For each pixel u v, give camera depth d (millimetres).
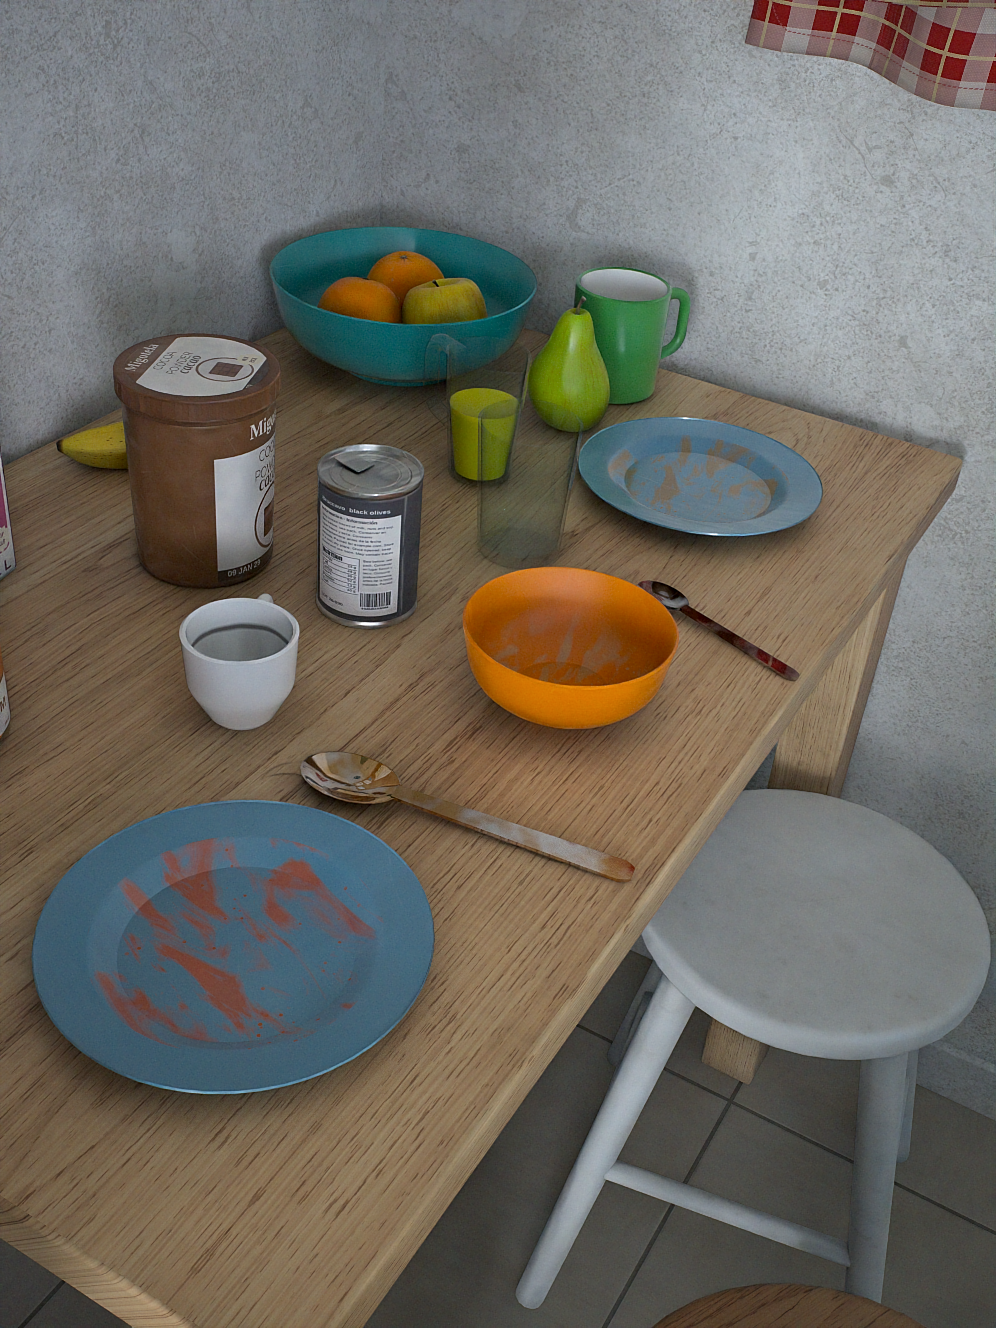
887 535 1099
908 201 1181
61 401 1144
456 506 1085
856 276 1232
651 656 897
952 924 1192
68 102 1043
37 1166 604
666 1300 1385
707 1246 1435
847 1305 907
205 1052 641
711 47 1203
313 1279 573
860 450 1214
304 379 1245
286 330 1327
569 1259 1413
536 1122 1540
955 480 1210
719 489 1128
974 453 1253
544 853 777
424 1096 648
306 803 801
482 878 764
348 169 1373
